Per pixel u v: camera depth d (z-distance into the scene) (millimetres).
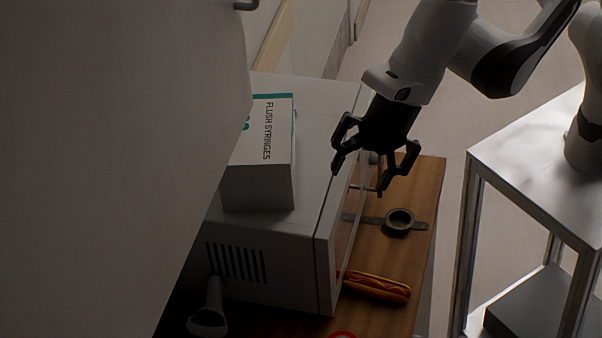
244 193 1660
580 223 1958
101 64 867
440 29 1295
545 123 2187
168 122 1060
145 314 1076
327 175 1752
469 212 2267
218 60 1208
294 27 2922
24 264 777
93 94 859
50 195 804
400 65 1331
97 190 897
